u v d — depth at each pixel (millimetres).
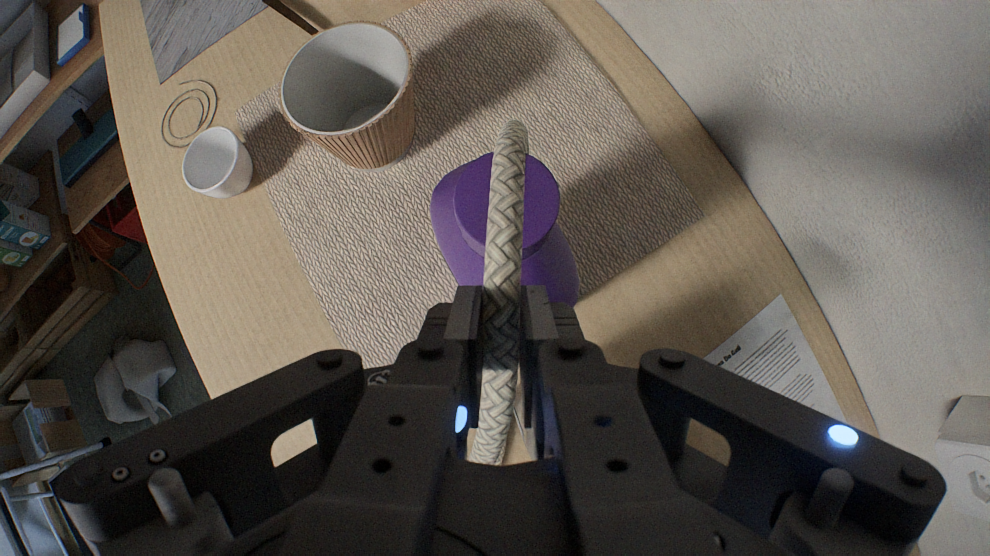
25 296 1163
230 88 435
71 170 875
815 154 313
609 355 396
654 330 399
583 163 417
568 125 423
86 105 939
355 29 324
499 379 126
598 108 426
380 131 323
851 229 316
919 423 316
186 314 399
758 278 407
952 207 208
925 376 291
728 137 408
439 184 225
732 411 66
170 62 441
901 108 213
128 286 1304
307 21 447
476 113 424
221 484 59
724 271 408
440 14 442
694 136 427
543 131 422
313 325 398
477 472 58
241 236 410
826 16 227
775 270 408
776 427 61
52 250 877
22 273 867
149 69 443
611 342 398
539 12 443
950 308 241
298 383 75
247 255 408
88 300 1180
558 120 424
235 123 428
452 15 442
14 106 535
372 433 55
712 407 68
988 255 192
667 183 415
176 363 1268
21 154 860
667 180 416
